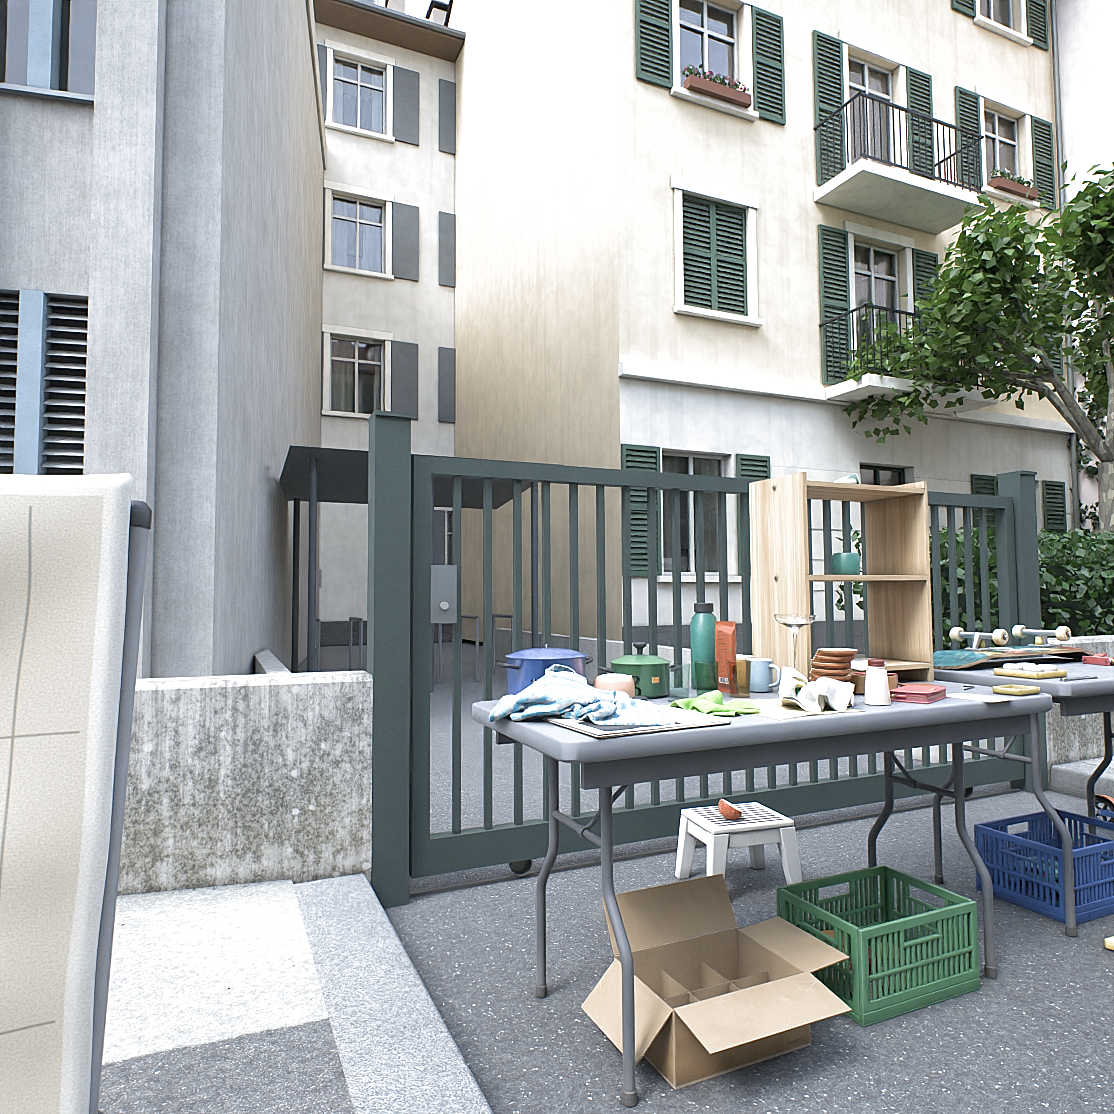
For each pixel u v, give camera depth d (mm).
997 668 2418
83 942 435
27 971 423
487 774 2689
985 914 2011
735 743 1583
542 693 1633
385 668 2514
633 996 1522
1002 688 2029
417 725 2577
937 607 3681
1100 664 2711
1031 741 2352
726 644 2086
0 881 421
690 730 1541
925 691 1893
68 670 449
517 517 2790
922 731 1866
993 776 3750
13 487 450
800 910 1978
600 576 2920
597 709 1607
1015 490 3932
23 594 445
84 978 433
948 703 1877
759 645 2323
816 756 1723
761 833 2559
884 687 1852
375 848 2469
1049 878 2424
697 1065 1583
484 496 2752
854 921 2157
